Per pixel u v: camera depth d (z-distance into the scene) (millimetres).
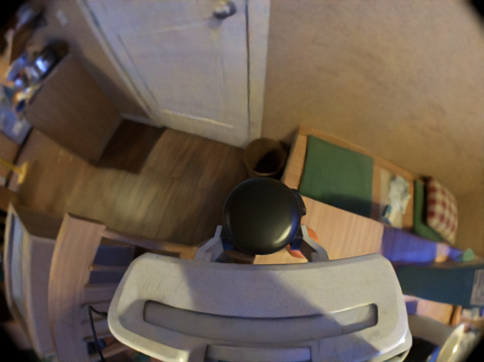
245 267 103
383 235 299
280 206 106
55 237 372
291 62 493
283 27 381
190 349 52
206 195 1125
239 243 104
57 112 707
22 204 1119
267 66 546
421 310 202
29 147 1551
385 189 635
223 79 694
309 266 98
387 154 661
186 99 910
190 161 1221
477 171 317
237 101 791
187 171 1193
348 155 661
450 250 246
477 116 189
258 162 1191
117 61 680
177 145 1277
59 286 134
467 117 232
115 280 700
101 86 993
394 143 580
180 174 1187
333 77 476
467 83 158
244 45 490
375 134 602
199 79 727
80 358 102
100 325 486
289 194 109
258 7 331
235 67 599
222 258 559
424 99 331
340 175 626
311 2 275
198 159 1224
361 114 555
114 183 1181
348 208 581
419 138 470
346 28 302
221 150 1244
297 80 555
